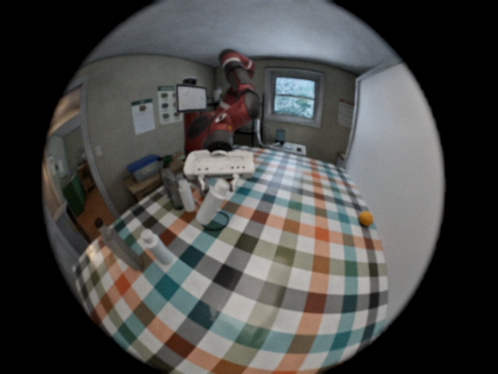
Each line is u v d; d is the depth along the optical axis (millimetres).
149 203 549
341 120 1359
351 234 391
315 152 1822
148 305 167
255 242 409
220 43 845
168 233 414
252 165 344
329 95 1257
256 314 204
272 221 492
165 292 225
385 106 284
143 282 226
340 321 118
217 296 247
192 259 339
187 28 411
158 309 170
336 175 876
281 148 1583
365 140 616
